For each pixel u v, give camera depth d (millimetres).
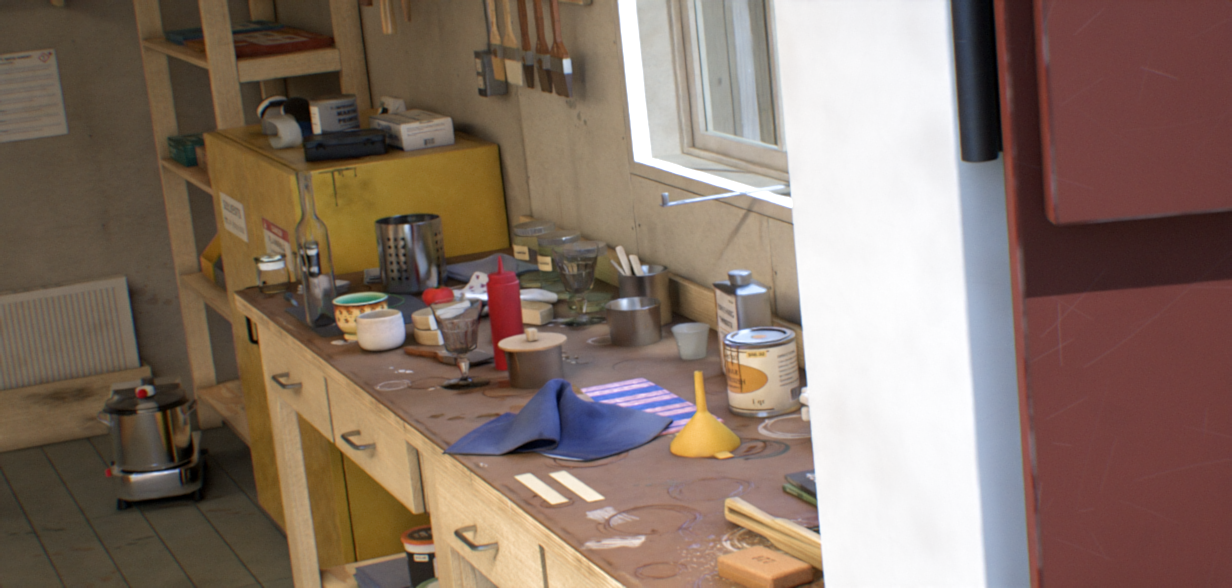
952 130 881
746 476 3228
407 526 5221
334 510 5181
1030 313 856
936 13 875
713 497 3146
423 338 4185
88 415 7089
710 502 3125
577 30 4534
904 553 988
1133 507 876
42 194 7043
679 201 3809
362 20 6009
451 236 5125
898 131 921
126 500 6302
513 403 3729
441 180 5091
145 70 6820
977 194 889
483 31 5086
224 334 7331
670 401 3642
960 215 889
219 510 6219
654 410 3596
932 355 930
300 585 4914
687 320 4197
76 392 7062
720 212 4038
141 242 7180
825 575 1070
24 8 6918
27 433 7033
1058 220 829
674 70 4372
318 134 5190
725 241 4041
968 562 934
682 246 4233
